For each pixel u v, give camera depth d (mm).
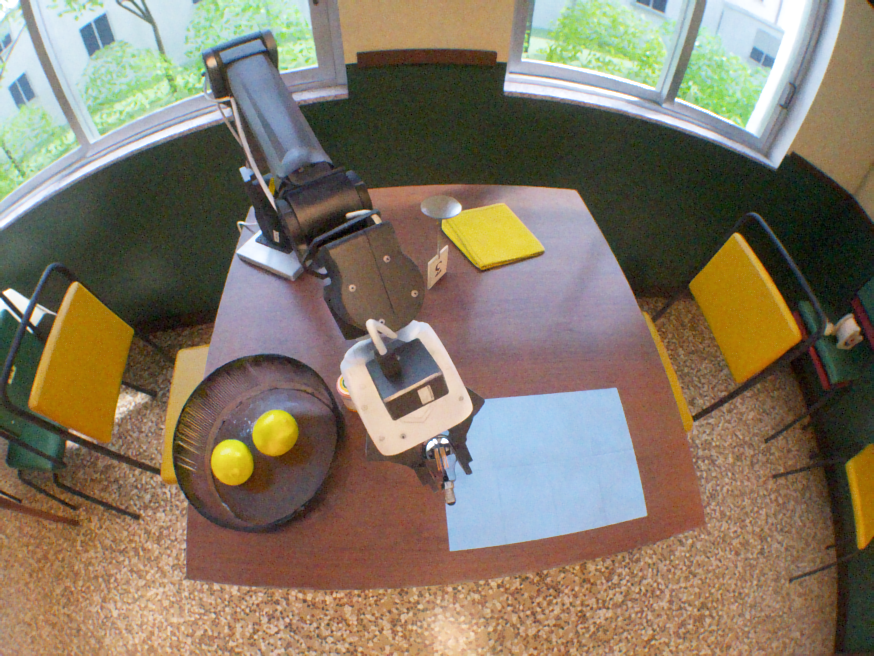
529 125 822
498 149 902
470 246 657
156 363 1441
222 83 288
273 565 431
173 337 1500
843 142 457
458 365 556
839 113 357
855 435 892
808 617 782
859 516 592
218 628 977
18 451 766
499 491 472
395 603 1041
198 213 987
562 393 533
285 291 627
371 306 237
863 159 445
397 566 433
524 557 433
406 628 1004
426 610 1030
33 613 860
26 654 733
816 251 1052
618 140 833
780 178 782
